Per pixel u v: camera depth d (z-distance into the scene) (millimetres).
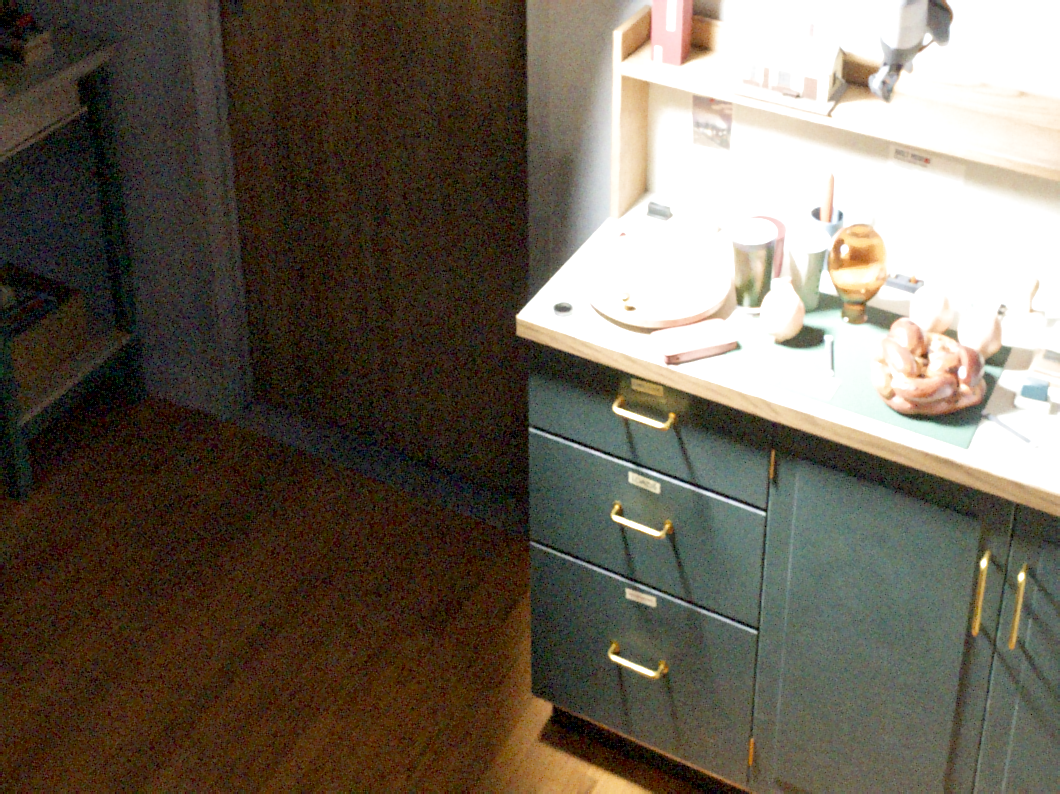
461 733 3382
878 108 2891
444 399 4006
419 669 3535
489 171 3661
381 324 4018
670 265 2980
